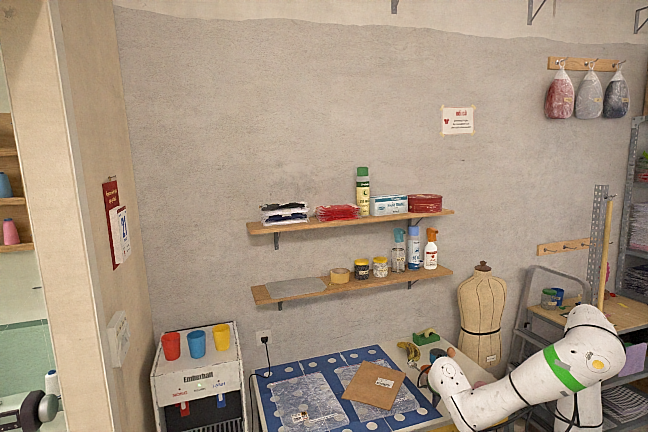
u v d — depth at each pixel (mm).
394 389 1571
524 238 2247
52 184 847
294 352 1892
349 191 1849
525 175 2175
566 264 2390
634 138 2355
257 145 1677
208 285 1706
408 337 2082
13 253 1453
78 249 883
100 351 936
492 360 1951
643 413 2264
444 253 2083
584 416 1103
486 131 2044
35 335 1520
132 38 1465
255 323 1804
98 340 930
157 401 1318
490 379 1678
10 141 1388
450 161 2002
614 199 2433
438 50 1879
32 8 787
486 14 1932
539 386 984
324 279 1822
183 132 1574
